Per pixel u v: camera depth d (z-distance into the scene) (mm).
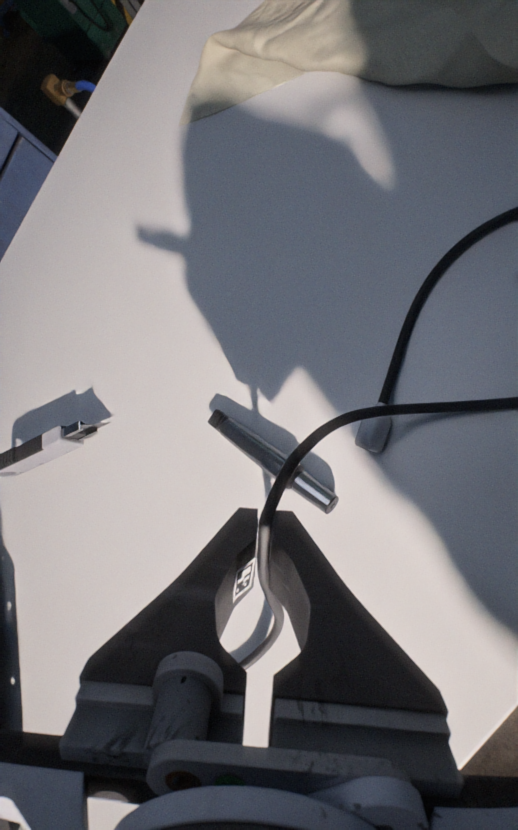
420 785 76
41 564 344
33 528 363
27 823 69
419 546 191
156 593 269
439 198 228
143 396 324
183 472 282
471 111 230
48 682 304
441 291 214
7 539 381
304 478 215
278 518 154
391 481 205
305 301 261
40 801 73
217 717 84
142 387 328
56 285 451
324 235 265
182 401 299
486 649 168
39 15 2231
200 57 381
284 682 90
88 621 297
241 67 357
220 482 263
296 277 269
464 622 174
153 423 310
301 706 85
